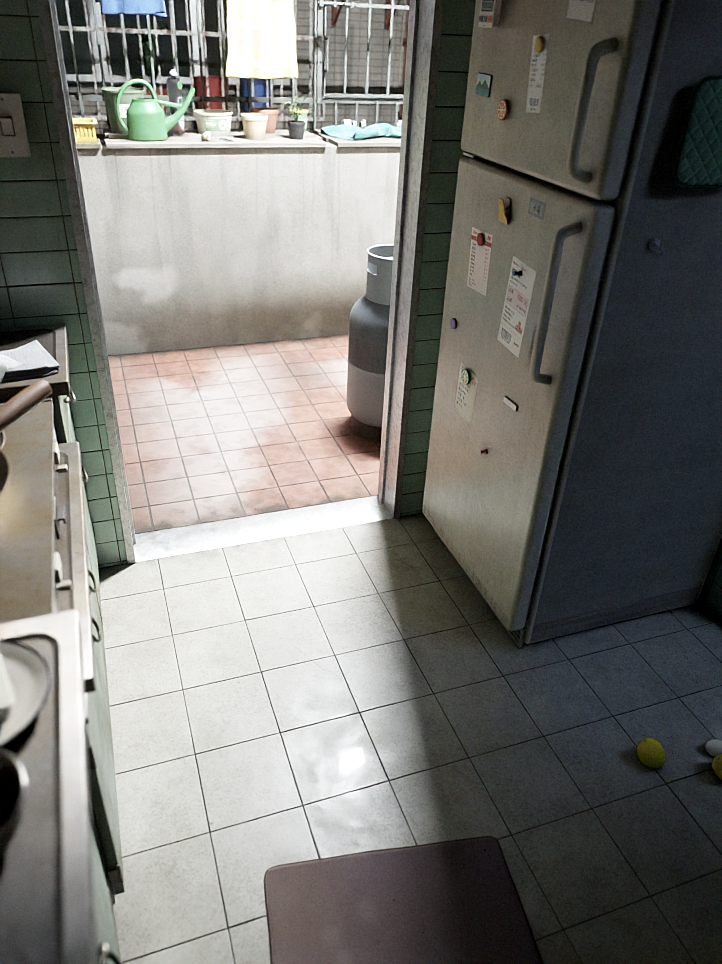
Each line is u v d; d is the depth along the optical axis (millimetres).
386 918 1427
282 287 3781
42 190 1698
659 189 1421
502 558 1954
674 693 1952
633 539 1952
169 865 1502
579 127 1333
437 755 1754
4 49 1540
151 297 3586
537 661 2027
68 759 783
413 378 2305
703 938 1425
